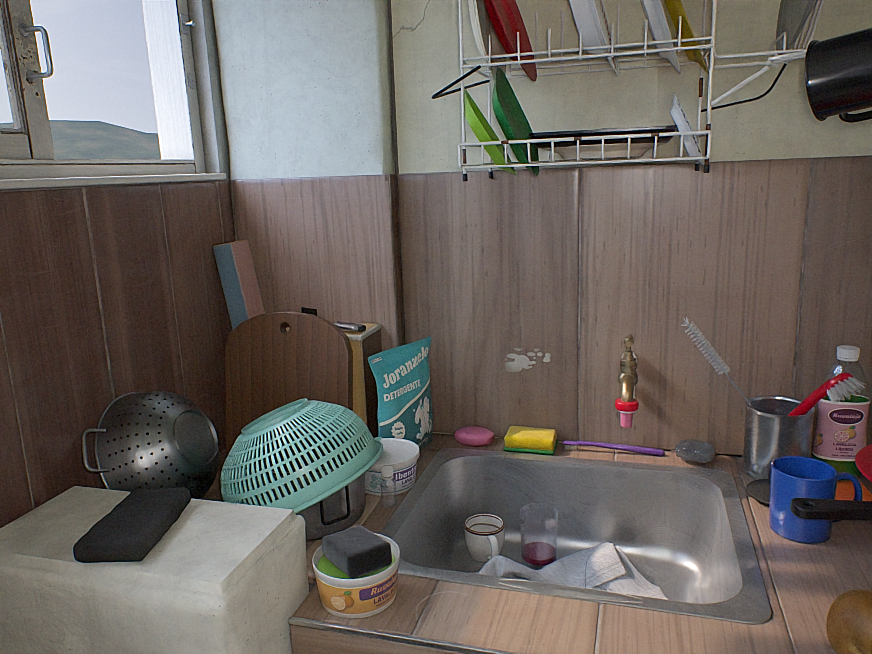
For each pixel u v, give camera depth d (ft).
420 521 3.724
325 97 4.251
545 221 4.150
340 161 4.313
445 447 4.407
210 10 4.335
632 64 3.866
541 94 4.034
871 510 2.859
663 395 4.178
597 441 4.356
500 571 3.728
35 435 3.118
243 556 2.595
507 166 3.447
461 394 4.546
